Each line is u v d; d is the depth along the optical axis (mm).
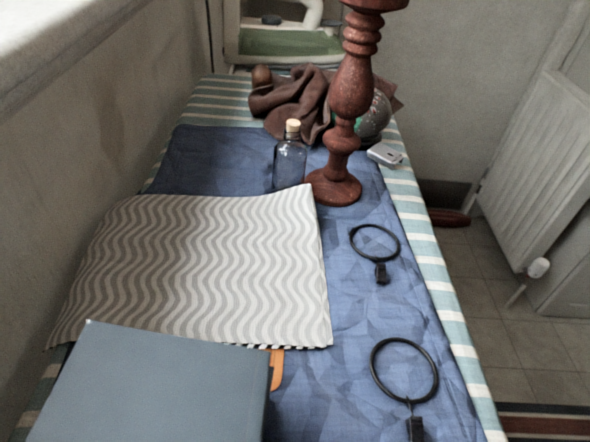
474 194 1820
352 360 319
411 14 1284
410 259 410
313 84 587
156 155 641
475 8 1269
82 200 417
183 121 594
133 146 544
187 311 334
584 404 1235
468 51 1365
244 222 425
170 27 666
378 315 354
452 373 317
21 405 340
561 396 1248
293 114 594
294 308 346
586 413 1209
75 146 396
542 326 1447
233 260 381
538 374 1299
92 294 342
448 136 1604
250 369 221
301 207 426
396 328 345
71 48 348
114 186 492
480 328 1416
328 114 538
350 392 299
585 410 1216
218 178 488
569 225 1339
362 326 344
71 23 309
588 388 1277
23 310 333
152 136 616
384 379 309
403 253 416
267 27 777
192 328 322
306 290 363
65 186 383
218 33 1074
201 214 429
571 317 1490
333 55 830
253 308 342
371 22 341
